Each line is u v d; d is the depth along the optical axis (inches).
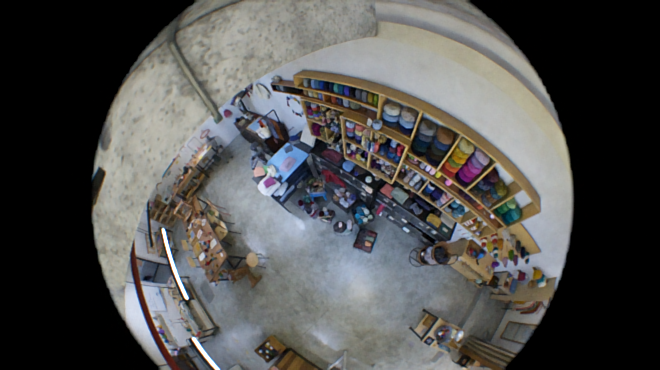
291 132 143.07
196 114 12.24
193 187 166.00
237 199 154.41
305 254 123.80
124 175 6.00
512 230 43.00
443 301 90.79
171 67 5.49
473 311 77.67
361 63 45.79
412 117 47.59
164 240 45.55
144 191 9.66
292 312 104.71
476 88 24.67
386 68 41.88
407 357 74.40
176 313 74.06
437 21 14.79
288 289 113.16
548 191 16.38
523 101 10.02
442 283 97.60
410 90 43.89
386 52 35.74
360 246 101.50
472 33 10.59
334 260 119.30
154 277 122.81
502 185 36.19
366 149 73.40
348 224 114.30
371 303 101.76
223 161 184.45
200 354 18.52
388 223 125.50
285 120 129.20
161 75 5.04
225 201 155.99
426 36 17.44
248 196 153.74
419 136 51.84
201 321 87.46
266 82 92.17
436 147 50.18
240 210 148.31
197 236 110.36
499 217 43.77
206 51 7.66
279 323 100.91
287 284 114.97
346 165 102.55
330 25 16.02
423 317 88.93
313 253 123.44
